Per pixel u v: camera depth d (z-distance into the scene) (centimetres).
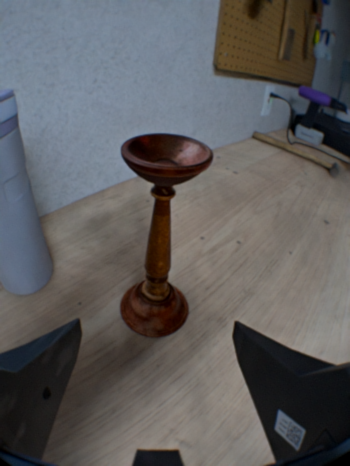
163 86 43.3
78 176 40.5
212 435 16.3
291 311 27.7
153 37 35.1
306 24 66.4
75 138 36.3
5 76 22.6
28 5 18.3
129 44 33.0
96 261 31.8
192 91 49.5
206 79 50.4
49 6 20.4
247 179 53.6
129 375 20.7
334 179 61.9
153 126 47.2
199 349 23.6
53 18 22.1
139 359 22.2
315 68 94.4
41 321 23.8
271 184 53.2
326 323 26.1
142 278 30.4
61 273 29.5
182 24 37.0
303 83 90.0
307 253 36.3
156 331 24.4
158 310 23.9
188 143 17.8
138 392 19.4
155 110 45.3
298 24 62.1
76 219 38.0
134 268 31.5
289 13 50.7
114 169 45.8
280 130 94.5
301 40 69.6
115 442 15.1
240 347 10.4
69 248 33.0
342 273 33.1
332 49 113.2
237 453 14.6
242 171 56.5
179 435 16.3
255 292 29.9
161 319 24.4
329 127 98.5
